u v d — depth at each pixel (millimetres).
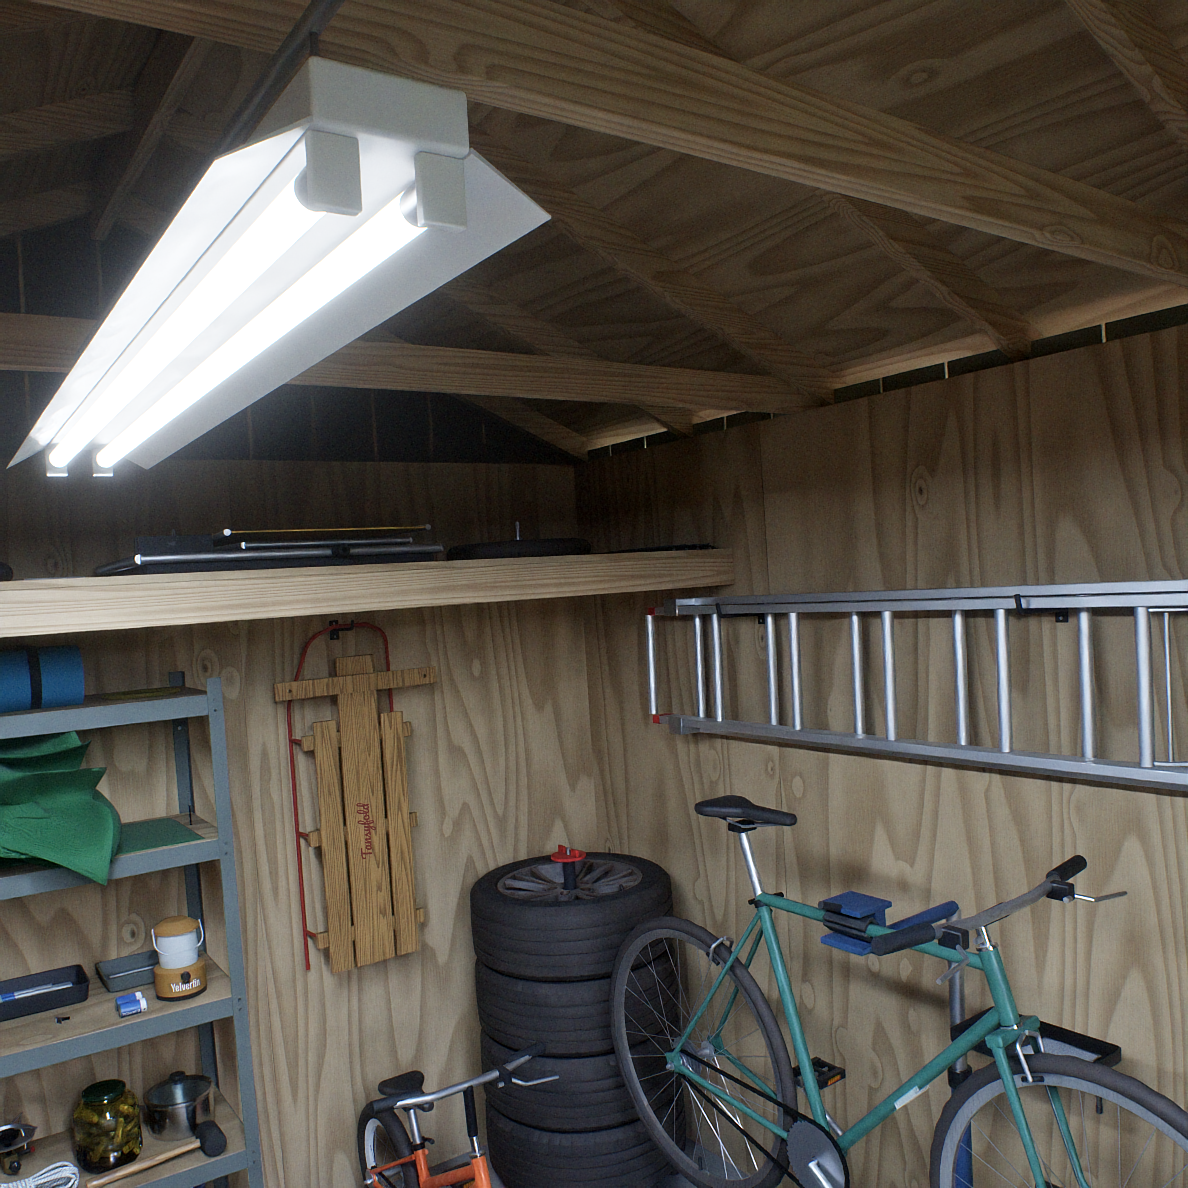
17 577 2610
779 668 2857
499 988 2952
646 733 3380
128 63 2153
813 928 2808
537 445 3658
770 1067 2982
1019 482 2215
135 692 2616
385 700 3200
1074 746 2146
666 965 3033
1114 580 2053
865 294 2346
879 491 2532
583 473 3585
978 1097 1796
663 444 3214
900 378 2570
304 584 2243
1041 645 2197
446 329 3141
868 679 2598
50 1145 2550
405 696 3239
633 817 3469
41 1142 2566
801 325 2556
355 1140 3102
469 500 3388
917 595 2371
